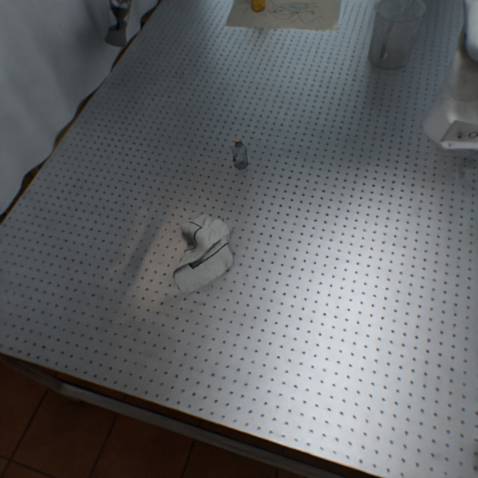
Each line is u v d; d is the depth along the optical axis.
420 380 0.888
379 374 0.901
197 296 1.034
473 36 0.924
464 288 0.987
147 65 1.544
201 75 1.487
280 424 0.865
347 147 1.251
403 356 0.917
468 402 0.858
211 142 1.309
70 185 1.263
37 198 1.247
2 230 1.194
